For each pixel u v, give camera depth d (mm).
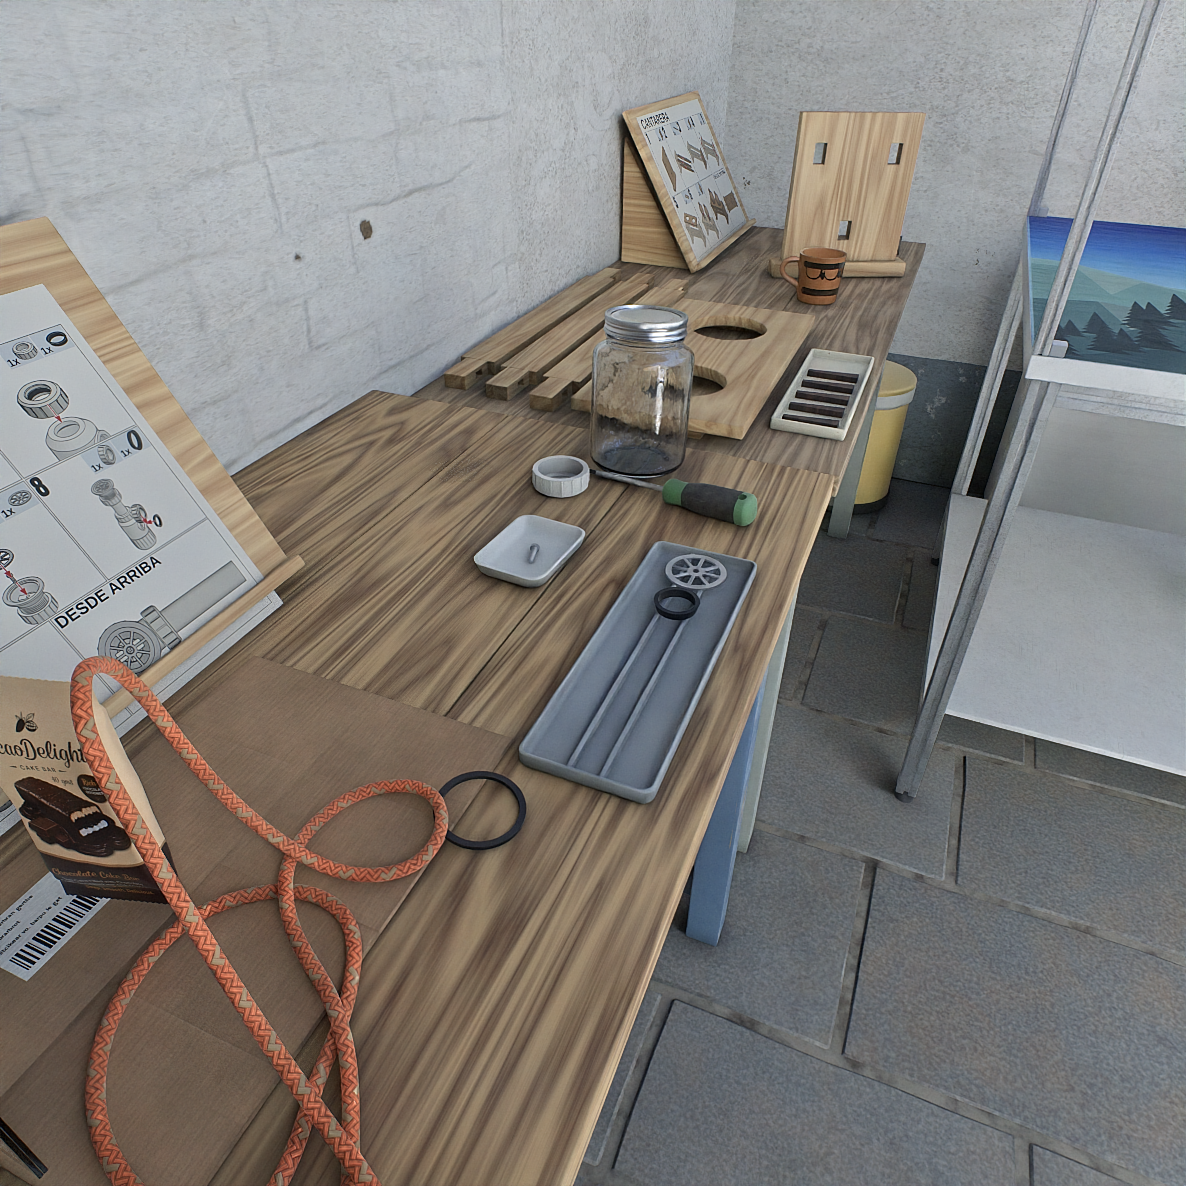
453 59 1153
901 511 2618
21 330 623
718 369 1246
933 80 2178
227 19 807
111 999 449
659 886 516
